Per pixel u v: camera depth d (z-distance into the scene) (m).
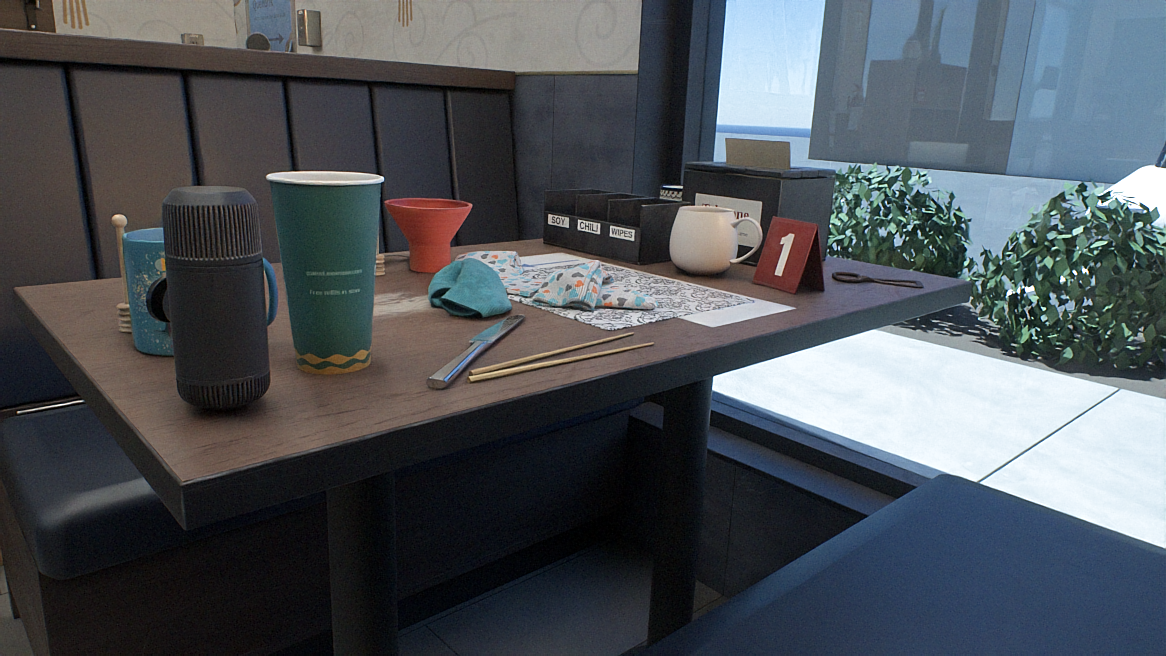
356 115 1.687
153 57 1.408
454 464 1.492
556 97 1.856
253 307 0.550
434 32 2.211
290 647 1.375
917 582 0.936
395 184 1.759
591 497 1.775
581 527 1.820
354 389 0.626
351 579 0.897
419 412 0.585
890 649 0.814
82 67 1.356
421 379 0.655
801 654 0.800
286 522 1.285
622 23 1.685
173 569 1.177
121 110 1.396
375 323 0.817
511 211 1.976
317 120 1.632
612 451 1.789
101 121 1.377
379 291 0.958
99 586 1.113
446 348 0.743
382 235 1.749
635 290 0.930
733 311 0.933
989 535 1.051
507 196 1.965
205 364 0.540
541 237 1.971
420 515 1.464
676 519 1.303
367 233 0.642
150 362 0.669
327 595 1.367
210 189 0.537
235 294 0.537
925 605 0.891
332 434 0.539
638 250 1.189
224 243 0.525
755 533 1.599
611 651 1.496
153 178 1.437
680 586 1.334
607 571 1.758
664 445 1.291
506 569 1.687
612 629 1.560
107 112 1.382
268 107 1.564
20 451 1.183
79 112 1.356
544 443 1.639
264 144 1.564
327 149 1.650
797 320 0.904
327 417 0.568
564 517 1.729
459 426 0.592
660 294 1.000
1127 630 0.862
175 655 1.208
